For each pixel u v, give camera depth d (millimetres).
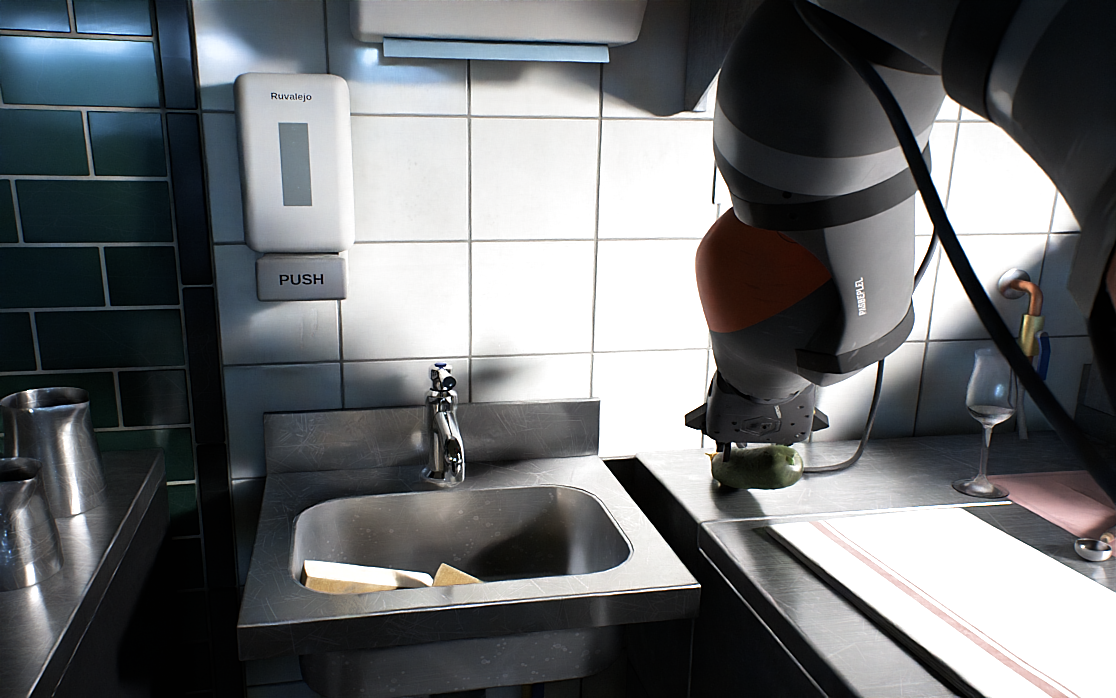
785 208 607
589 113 1073
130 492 946
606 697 1296
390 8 899
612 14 940
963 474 1107
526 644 876
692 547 983
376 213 1056
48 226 993
